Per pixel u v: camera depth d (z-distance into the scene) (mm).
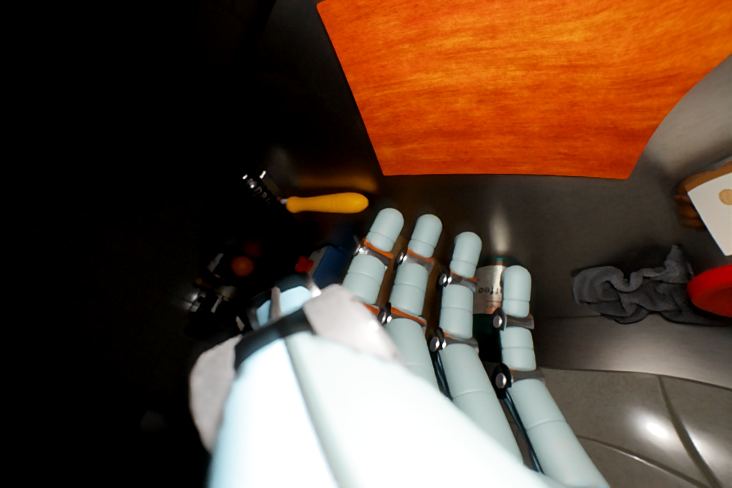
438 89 146
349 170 257
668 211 152
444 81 140
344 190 290
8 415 898
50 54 918
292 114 213
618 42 86
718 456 198
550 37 95
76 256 1176
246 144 270
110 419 1078
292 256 563
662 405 229
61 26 943
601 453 243
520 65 114
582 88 109
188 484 704
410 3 105
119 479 627
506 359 85
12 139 921
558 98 120
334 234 398
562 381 342
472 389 70
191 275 1591
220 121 1289
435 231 126
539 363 376
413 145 192
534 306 389
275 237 495
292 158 268
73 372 1038
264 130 242
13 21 1024
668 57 85
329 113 201
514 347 86
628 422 242
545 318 416
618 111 109
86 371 1076
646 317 278
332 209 287
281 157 272
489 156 176
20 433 904
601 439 251
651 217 164
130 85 1176
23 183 1068
